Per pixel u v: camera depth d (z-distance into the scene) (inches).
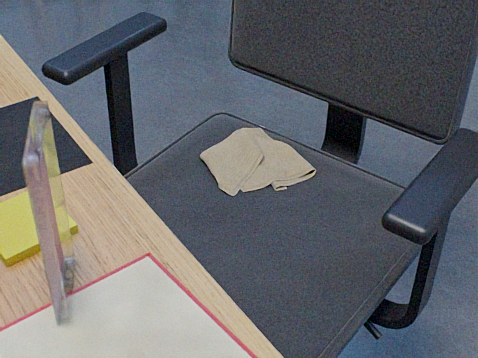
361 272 41.16
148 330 24.11
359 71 45.76
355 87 46.43
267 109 87.80
